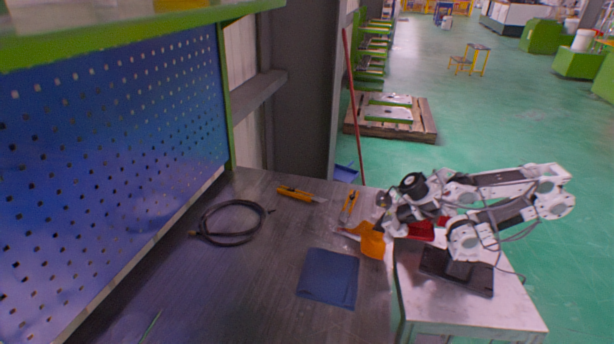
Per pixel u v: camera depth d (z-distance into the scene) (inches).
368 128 140.68
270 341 29.04
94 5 20.40
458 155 131.62
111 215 29.80
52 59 13.49
